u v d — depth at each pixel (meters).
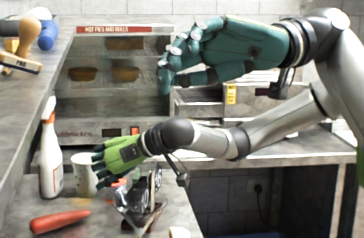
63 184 1.403
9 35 1.090
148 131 1.036
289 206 2.351
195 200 2.426
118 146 1.059
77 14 2.112
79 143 1.671
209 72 0.584
